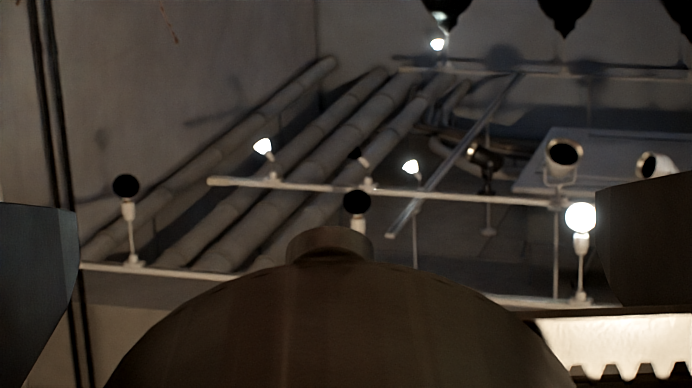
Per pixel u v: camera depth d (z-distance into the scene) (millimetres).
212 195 8010
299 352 140
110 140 6838
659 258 230
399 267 164
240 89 8273
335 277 159
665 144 7312
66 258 256
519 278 7197
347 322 147
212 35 7852
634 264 242
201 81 7761
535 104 9139
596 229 266
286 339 143
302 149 7960
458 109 9296
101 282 6221
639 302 241
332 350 139
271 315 150
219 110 8014
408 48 9249
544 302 4395
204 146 7860
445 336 147
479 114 9268
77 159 6554
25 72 6082
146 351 159
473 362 143
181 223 7654
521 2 8937
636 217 239
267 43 8608
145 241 7267
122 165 6972
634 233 240
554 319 177
